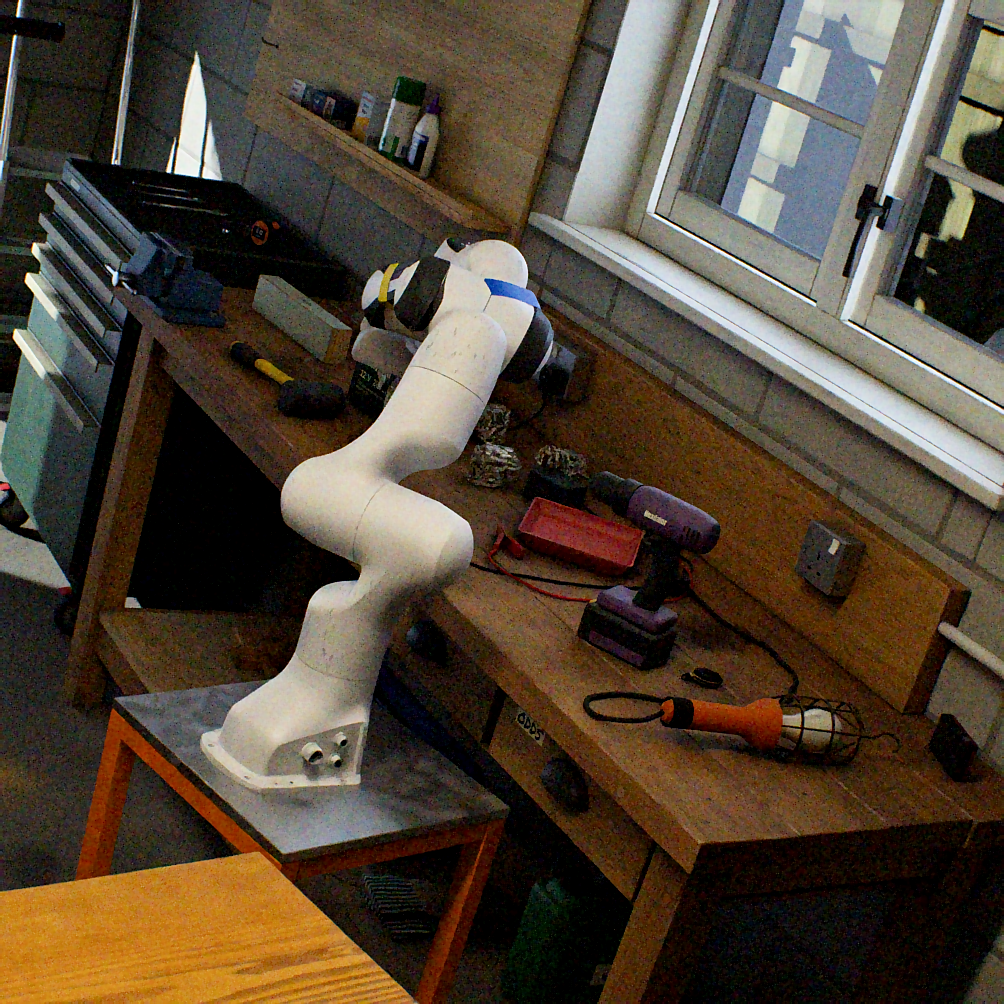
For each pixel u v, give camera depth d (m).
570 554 2.875
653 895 2.304
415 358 2.417
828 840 2.276
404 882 3.139
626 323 3.365
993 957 2.569
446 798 2.486
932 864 2.528
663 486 3.173
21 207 5.527
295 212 4.445
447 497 3.015
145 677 3.636
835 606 2.817
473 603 2.636
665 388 3.214
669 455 3.165
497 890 3.263
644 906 2.317
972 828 2.419
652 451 3.203
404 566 2.331
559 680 2.473
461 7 3.849
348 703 2.418
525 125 3.628
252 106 4.630
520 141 3.639
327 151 4.287
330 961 1.574
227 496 4.202
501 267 2.571
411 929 3.040
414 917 3.073
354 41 4.218
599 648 2.612
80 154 5.175
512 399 3.558
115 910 1.551
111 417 4.027
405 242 4.015
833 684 2.726
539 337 2.510
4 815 3.447
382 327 2.902
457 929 2.552
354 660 2.398
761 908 2.978
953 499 2.700
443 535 2.323
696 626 2.791
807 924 2.886
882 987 2.608
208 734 2.446
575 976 2.880
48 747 3.729
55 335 4.323
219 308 3.663
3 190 4.835
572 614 2.701
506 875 3.320
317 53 4.363
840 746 2.522
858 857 2.321
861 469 2.858
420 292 2.476
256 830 2.277
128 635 3.780
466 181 3.790
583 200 3.556
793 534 2.903
